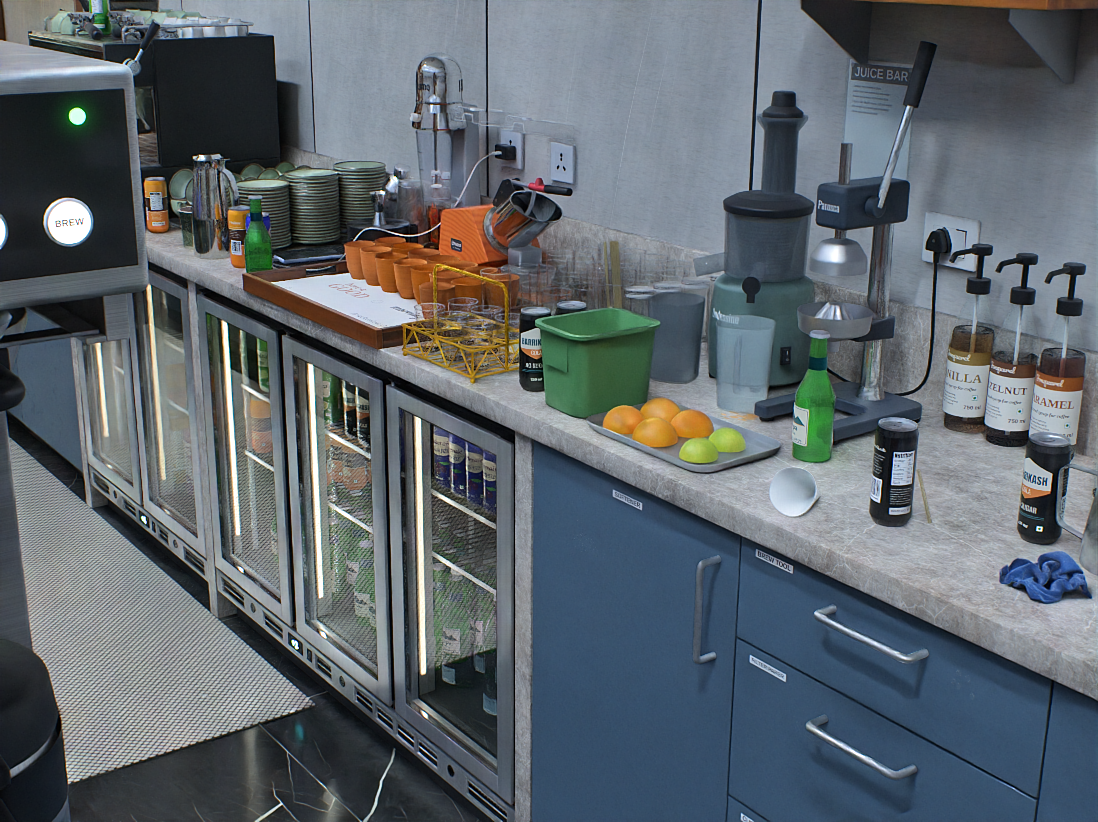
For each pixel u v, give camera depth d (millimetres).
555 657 2605
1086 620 1771
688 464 2238
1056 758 1744
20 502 4706
